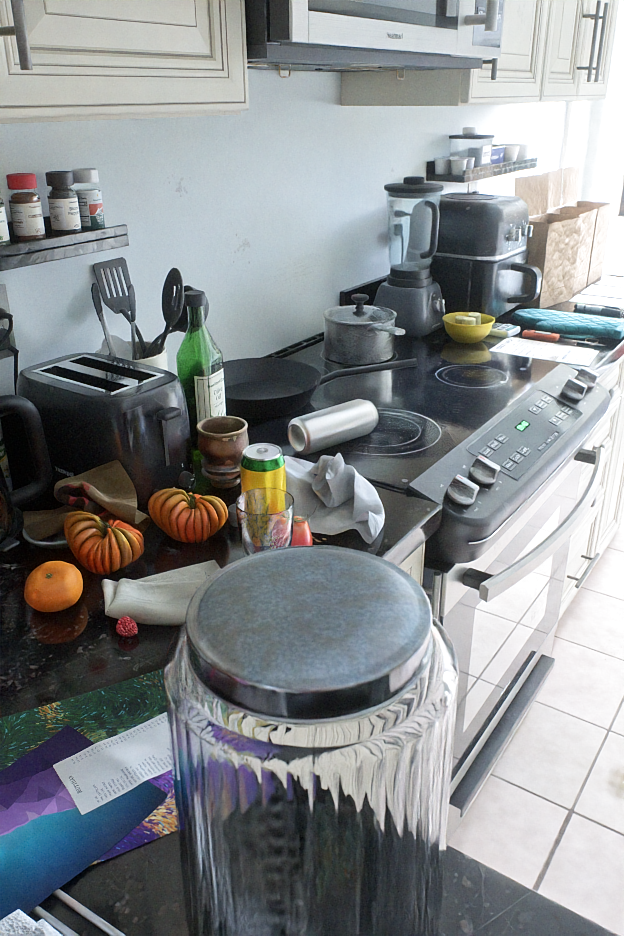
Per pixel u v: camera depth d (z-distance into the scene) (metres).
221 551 1.091
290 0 1.063
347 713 0.438
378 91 1.826
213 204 1.610
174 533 1.095
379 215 2.165
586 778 1.890
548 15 1.988
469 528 1.214
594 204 2.629
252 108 1.639
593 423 1.631
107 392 1.118
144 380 1.164
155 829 0.677
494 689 1.681
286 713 0.435
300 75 1.743
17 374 1.281
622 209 3.633
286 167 1.778
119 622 0.913
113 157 1.374
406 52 1.413
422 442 1.412
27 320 1.307
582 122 3.406
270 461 1.011
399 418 1.516
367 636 0.459
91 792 0.712
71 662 0.880
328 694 0.429
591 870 1.664
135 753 0.755
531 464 1.398
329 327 1.818
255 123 1.658
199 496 1.141
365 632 0.462
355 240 2.093
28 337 1.316
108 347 1.321
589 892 1.618
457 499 1.234
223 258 1.674
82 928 0.599
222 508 1.106
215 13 1.057
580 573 2.348
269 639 0.457
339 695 0.431
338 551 0.552
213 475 1.246
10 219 1.237
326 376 1.588
